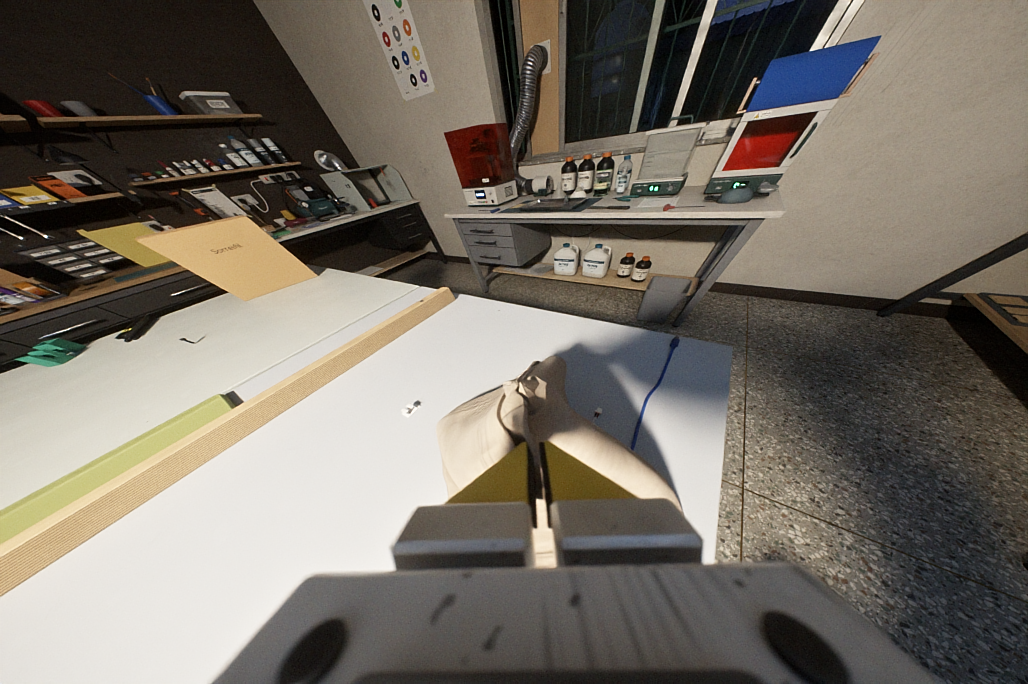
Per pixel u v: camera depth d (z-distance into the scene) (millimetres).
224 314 579
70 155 903
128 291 1065
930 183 838
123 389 392
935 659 475
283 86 1508
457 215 1315
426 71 1222
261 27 1359
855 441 787
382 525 197
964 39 629
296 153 1676
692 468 200
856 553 597
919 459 728
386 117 1529
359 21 1172
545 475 67
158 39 1150
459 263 2532
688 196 981
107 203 1217
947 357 978
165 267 1152
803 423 851
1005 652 472
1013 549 570
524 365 318
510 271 1845
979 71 654
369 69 1335
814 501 683
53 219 1130
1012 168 749
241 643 156
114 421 335
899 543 601
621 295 1650
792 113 709
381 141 1698
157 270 1122
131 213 1272
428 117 1412
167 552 202
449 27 1047
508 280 2061
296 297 605
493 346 357
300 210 1719
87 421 342
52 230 1139
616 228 1472
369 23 1161
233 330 507
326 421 288
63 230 1159
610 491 57
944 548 585
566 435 126
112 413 349
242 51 1342
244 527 209
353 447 256
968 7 598
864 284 1160
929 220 908
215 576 185
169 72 1204
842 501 676
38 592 191
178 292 1150
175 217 1393
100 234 1100
